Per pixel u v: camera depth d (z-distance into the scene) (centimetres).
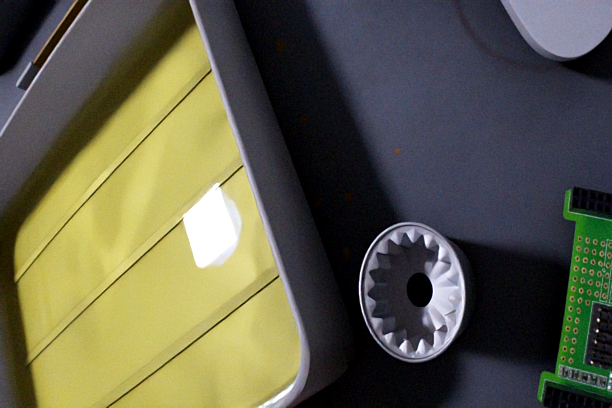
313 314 13.9
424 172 16.7
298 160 19.3
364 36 18.5
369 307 12.9
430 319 13.4
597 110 14.1
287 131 19.8
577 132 14.4
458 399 15.1
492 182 15.5
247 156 14.8
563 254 14.2
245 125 15.8
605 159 13.8
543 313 14.2
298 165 19.3
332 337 14.6
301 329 13.0
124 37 22.7
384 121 17.7
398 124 17.4
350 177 18.0
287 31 20.4
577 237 13.1
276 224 14.4
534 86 15.2
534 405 14.0
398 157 17.2
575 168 14.3
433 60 17.0
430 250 13.7
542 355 14.1
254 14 21.5
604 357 12.1
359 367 16.9
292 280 13.6
